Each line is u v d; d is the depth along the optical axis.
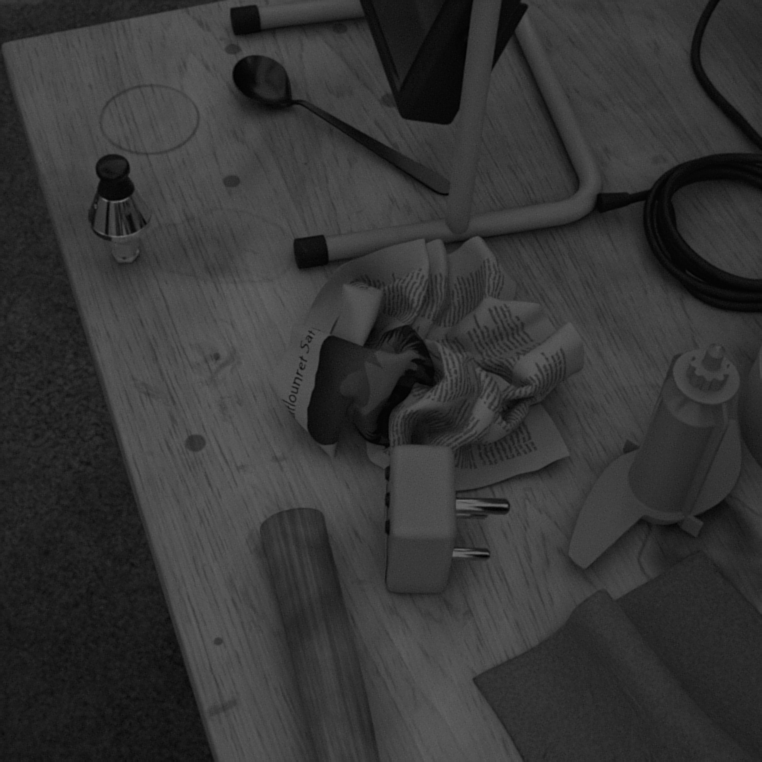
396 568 0.734
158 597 1.693
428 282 0.833
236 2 1.028
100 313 0.857
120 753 1.580
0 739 1.581
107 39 0.997
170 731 1.598
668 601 0.765
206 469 0.798
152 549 0.783
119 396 0.823
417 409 0.774
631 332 0.873
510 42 1.021
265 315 0.864
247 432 0.814
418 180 0.932
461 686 0.732
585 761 0.711
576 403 0.840
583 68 1.009
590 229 0.921
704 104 0.995
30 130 0.942
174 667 1.643
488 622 0.754
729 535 0.794
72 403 1.846
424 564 0.730
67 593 1.689
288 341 0.853
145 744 1.588
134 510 1.760
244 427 0.816
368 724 0.691
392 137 0.958
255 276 0.881
